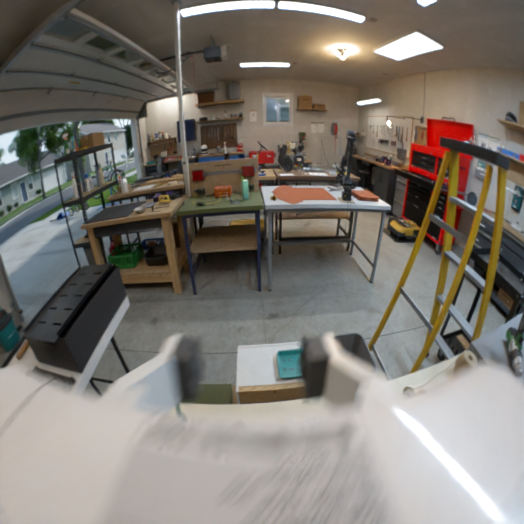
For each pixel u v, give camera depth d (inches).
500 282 32.02
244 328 77.19
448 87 94.34
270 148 254.43
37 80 56.12
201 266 112.96
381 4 58.58
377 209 80.94
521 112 38.73
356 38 98.23
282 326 77.25
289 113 240.49
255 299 90.07
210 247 89.30
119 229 82.23
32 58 39.46
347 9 70.55
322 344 3.36
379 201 83.96
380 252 119.00
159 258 92.46
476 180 86.94
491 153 19.39
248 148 253.59
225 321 80.27
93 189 94.91
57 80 69.32
